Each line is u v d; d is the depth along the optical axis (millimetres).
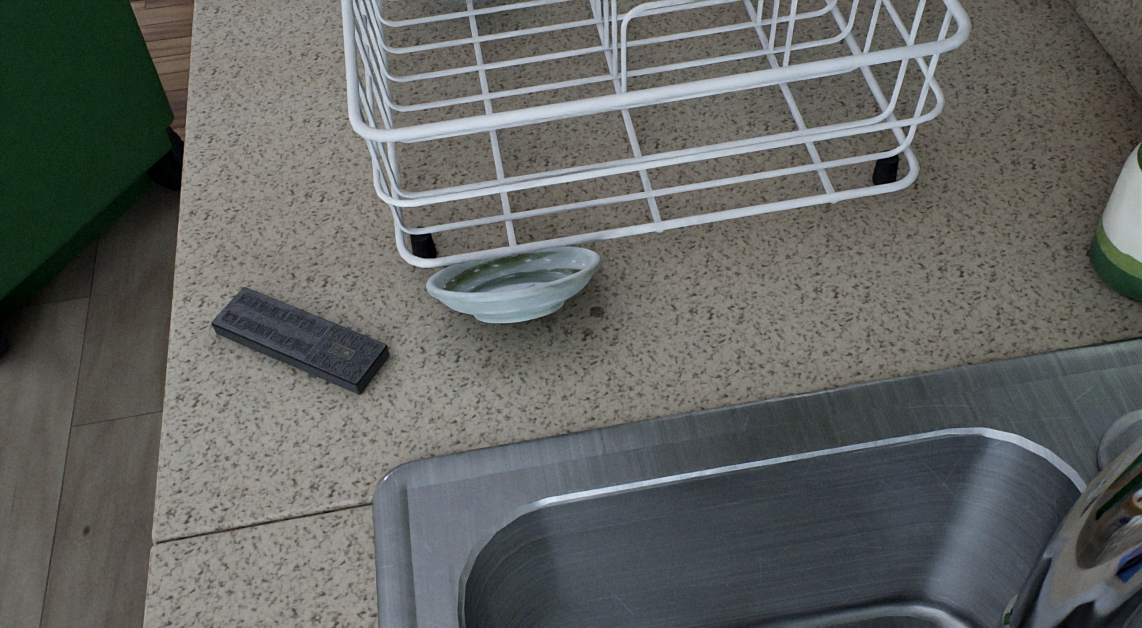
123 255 1976
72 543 1623
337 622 533
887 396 588
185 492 584
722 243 668
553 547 591
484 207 700
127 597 1564
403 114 761
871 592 676
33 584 1587
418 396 612
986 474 594
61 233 1792
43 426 1756
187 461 596
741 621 678
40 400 1788
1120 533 228
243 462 593
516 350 628
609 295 649
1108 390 584
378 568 546
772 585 654
